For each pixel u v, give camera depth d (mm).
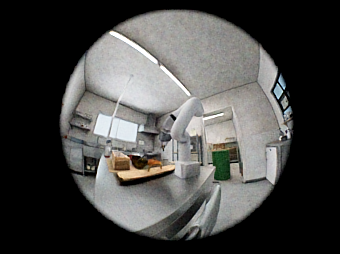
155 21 409
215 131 4599
